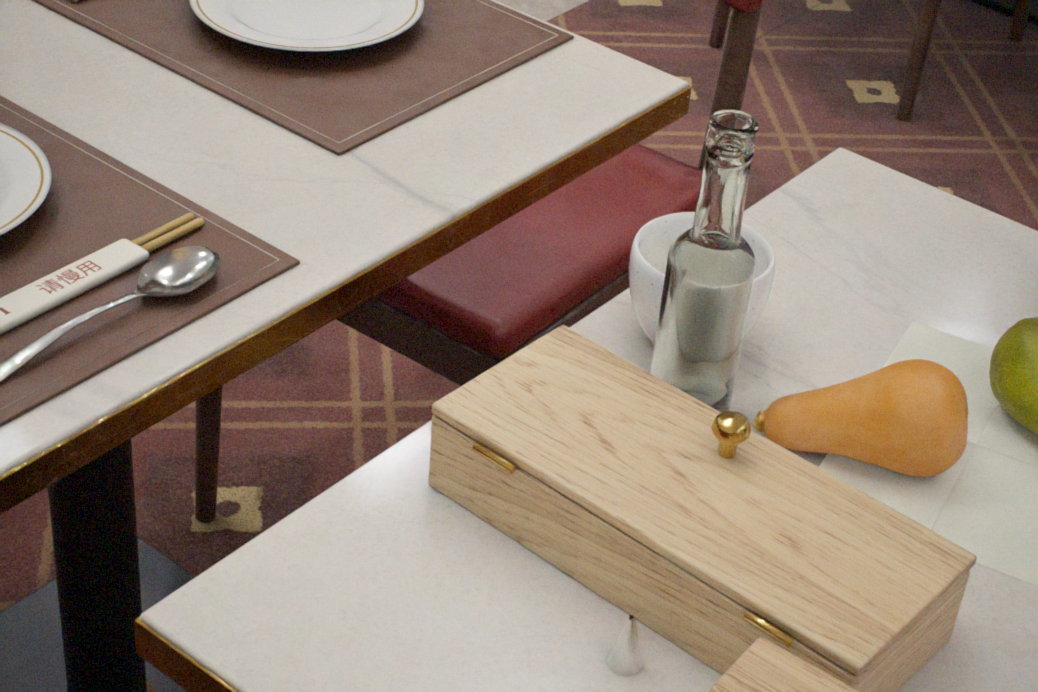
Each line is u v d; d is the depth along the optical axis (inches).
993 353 44.11
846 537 37.01
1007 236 51.47
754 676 33.06
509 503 39.15
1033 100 123.39
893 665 35.63
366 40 56.54
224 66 55.92
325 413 90.17
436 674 36.22
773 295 48.14
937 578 36.22
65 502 63.56
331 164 51.90
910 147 116.76
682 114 58.07
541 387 40.33
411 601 37.84
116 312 45.10
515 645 37.03
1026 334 43.38
